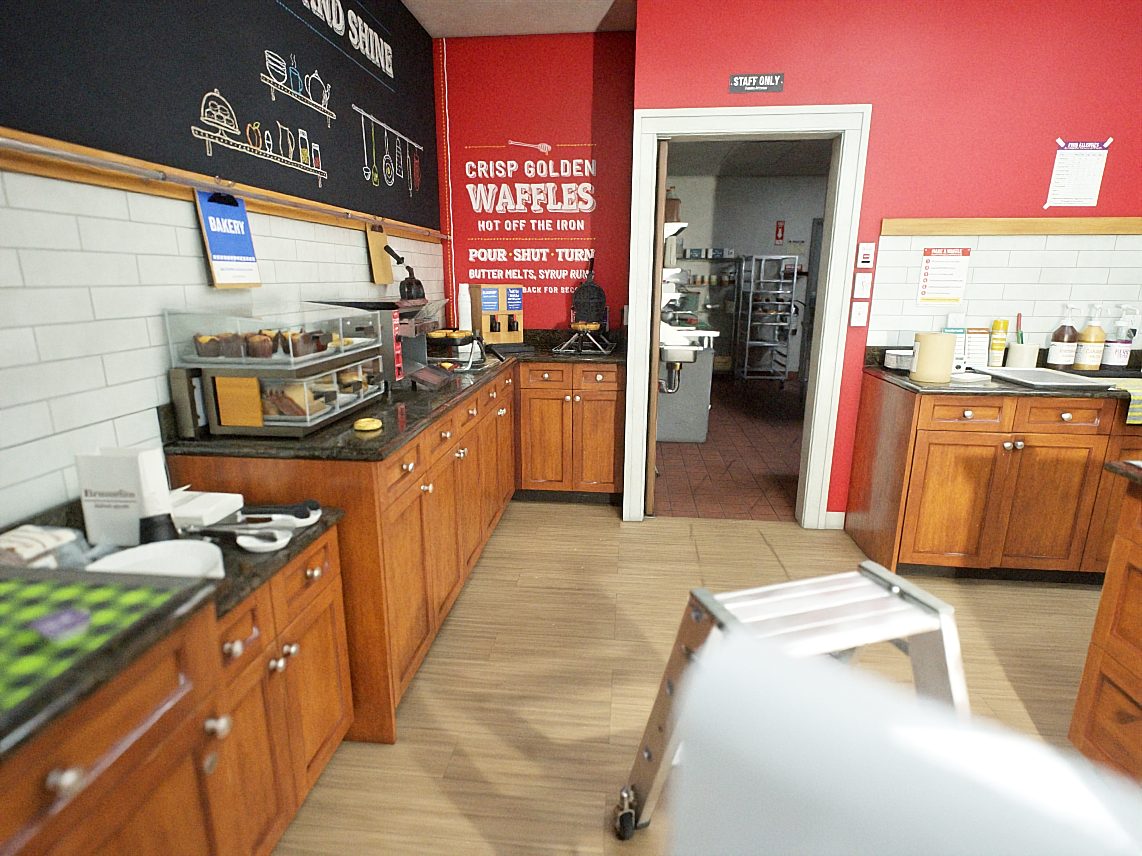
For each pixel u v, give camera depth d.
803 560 2.999
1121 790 0.215
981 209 2.926
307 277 2.348
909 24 2.776
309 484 1.632
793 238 7.846
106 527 1.361
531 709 1.960
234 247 1.859
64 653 0.727
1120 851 0.193
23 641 0.750
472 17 3.411
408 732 1.860
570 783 1.675
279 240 2.155
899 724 0.247
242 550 1.346
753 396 7.124
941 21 2.761
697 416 5.062
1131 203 2.855
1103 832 0.199
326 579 1.573
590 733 1.858
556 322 4.042
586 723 1.900
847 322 3.112
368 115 2.859
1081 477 2.583
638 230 3.096
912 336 3.089
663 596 2.657
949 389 2.524
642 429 3.342
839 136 2.951
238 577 1.225
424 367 2.623
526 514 3.567
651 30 2.889
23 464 1.264
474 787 1.660
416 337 2.639
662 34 2.889
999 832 0.206
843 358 3.157
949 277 3.002
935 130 2.866
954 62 2.793
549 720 1.912
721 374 8.348
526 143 3.795
